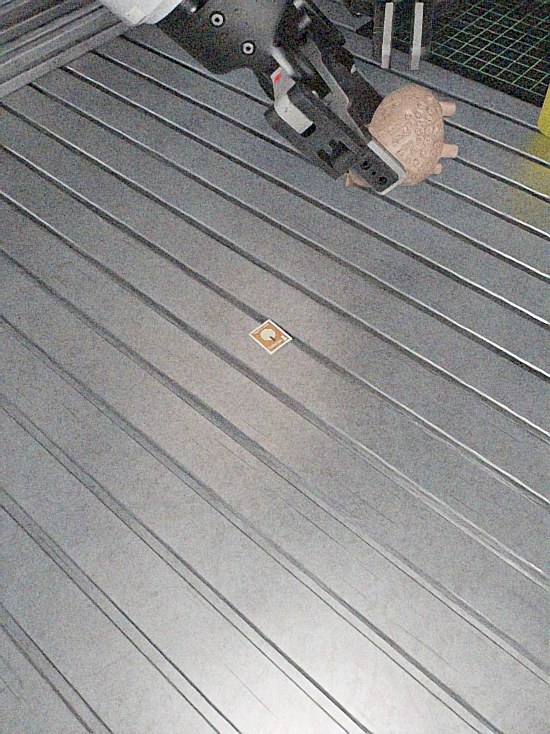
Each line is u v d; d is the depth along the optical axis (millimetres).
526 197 730
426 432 557
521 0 995
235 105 856
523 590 475
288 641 459
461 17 970
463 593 475
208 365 605
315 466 540
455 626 462
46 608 478
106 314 646
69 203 749
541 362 595
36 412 580
